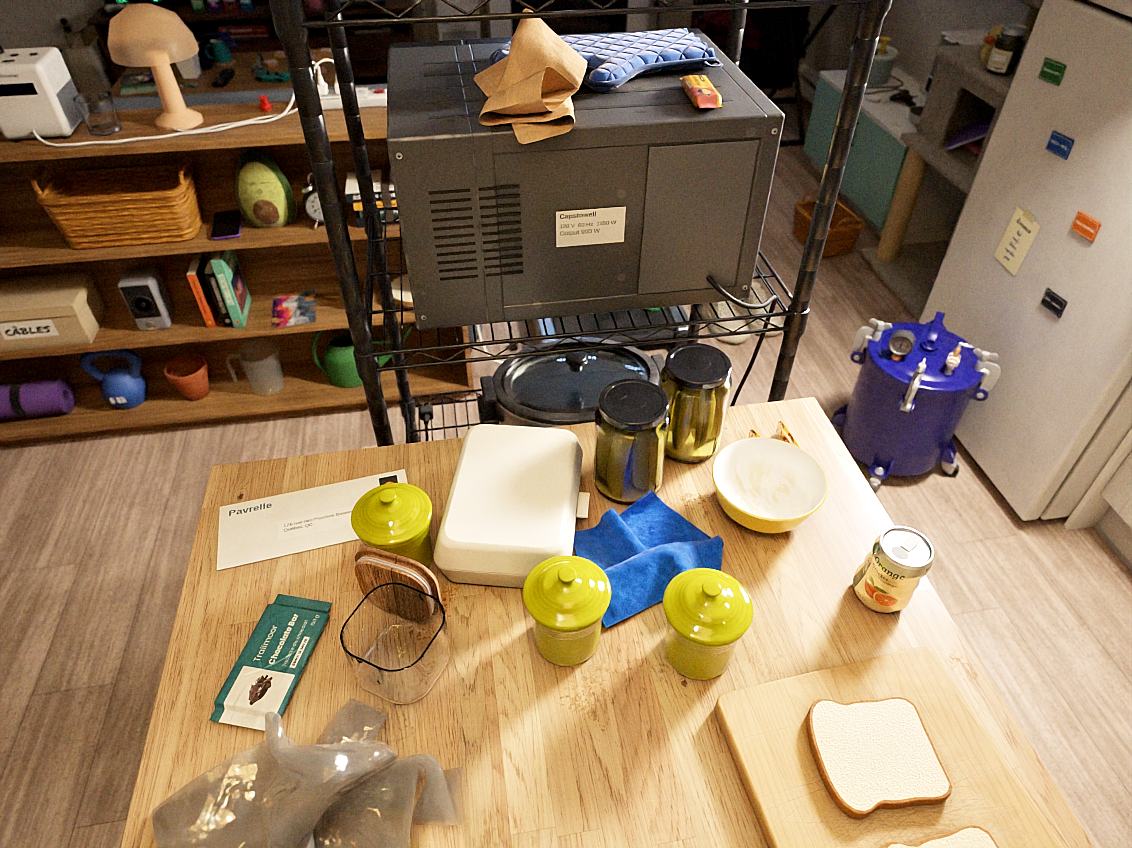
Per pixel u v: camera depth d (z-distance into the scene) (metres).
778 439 1.083
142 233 1.973
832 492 1.009
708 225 1.005
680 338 1.099
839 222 3.091
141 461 2.311
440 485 1.015
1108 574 2.020
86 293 2.144
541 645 0.810
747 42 3.808
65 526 2.123
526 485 0.913
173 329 2.203
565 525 0.871
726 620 0.750
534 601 0.771
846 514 0.981
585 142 0.901
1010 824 0.685
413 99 0.949
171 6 4.242
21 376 2.392
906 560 0.813
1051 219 1.876
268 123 1.871
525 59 0.926
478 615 0.867
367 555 0.815
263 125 1.862
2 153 1.735
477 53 1.082
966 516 2.166
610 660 0.827
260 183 1.972
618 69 0.961
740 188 0.976
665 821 0.706
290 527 0.958
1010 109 1.969
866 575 0.858
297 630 0.841
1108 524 2.090
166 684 0.804
